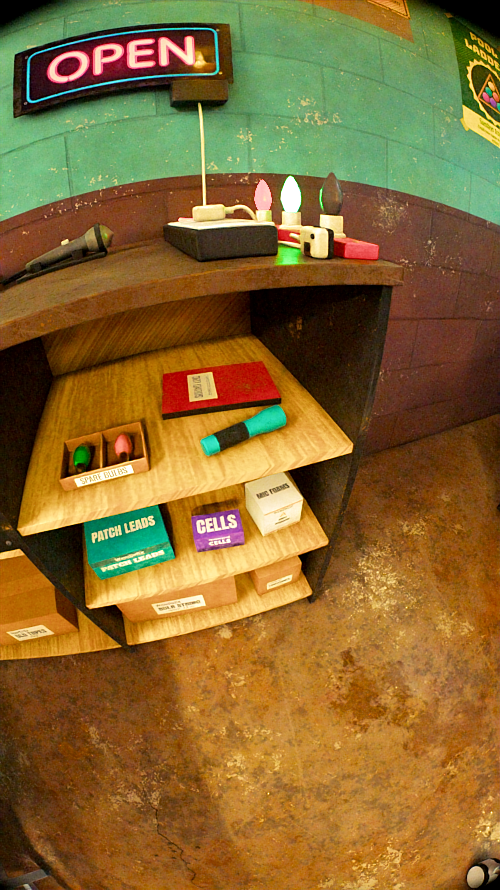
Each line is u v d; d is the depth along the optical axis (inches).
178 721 26.58
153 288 10.37
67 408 25.03
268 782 21.16
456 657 28.48
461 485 48.11
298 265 11.29
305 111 18.78
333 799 18.81
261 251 12.40
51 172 17.36
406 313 38.18
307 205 26.28
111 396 25.78
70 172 18.07
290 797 19.60
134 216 23.00
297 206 16.29
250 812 18.49
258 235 11.88
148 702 28.06
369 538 42.69
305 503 30.56
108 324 28.58
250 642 33.50
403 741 22.51
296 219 16.76
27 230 20.09
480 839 8.90
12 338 9.55
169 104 16.14
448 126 19.80
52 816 15.11
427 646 30.41
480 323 43.01
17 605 27.57
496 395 57.87
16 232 19.75
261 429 20.40
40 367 26.05
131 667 31.08
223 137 19.76
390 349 41.43
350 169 24.02
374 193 26.31
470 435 57.39
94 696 27.97
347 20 9.12
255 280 11.27
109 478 18.68
